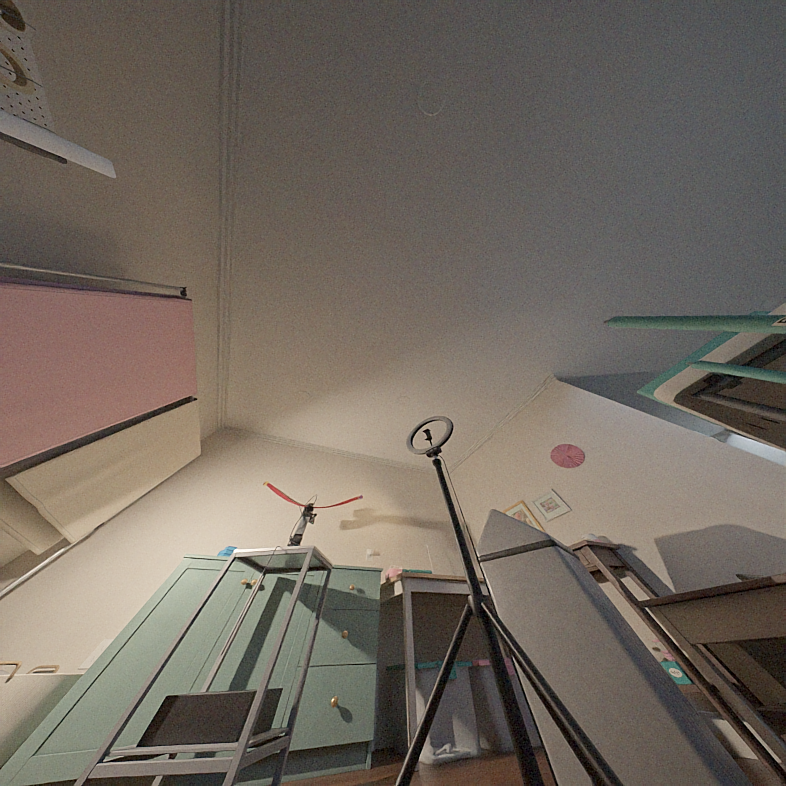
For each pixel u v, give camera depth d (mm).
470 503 2784
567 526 1694
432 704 283
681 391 485
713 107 1304
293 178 1432
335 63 1168
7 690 780
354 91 1226
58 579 1269
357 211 1544
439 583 1523
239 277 1774
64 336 808
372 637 1241
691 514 1187
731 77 1238
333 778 827
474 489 2833
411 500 2808
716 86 1256
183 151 1142
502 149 1382
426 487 3143
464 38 1134
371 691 1064
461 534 482
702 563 1090
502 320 2064
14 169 737
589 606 667
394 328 2079
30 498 943
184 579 1197
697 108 1304
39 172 783
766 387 511
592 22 1118
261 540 1809
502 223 1613
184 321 1245
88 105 814
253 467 2435
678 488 1270
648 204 1572
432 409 2739
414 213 1561
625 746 482
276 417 2738
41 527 1104
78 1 708
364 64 1173
